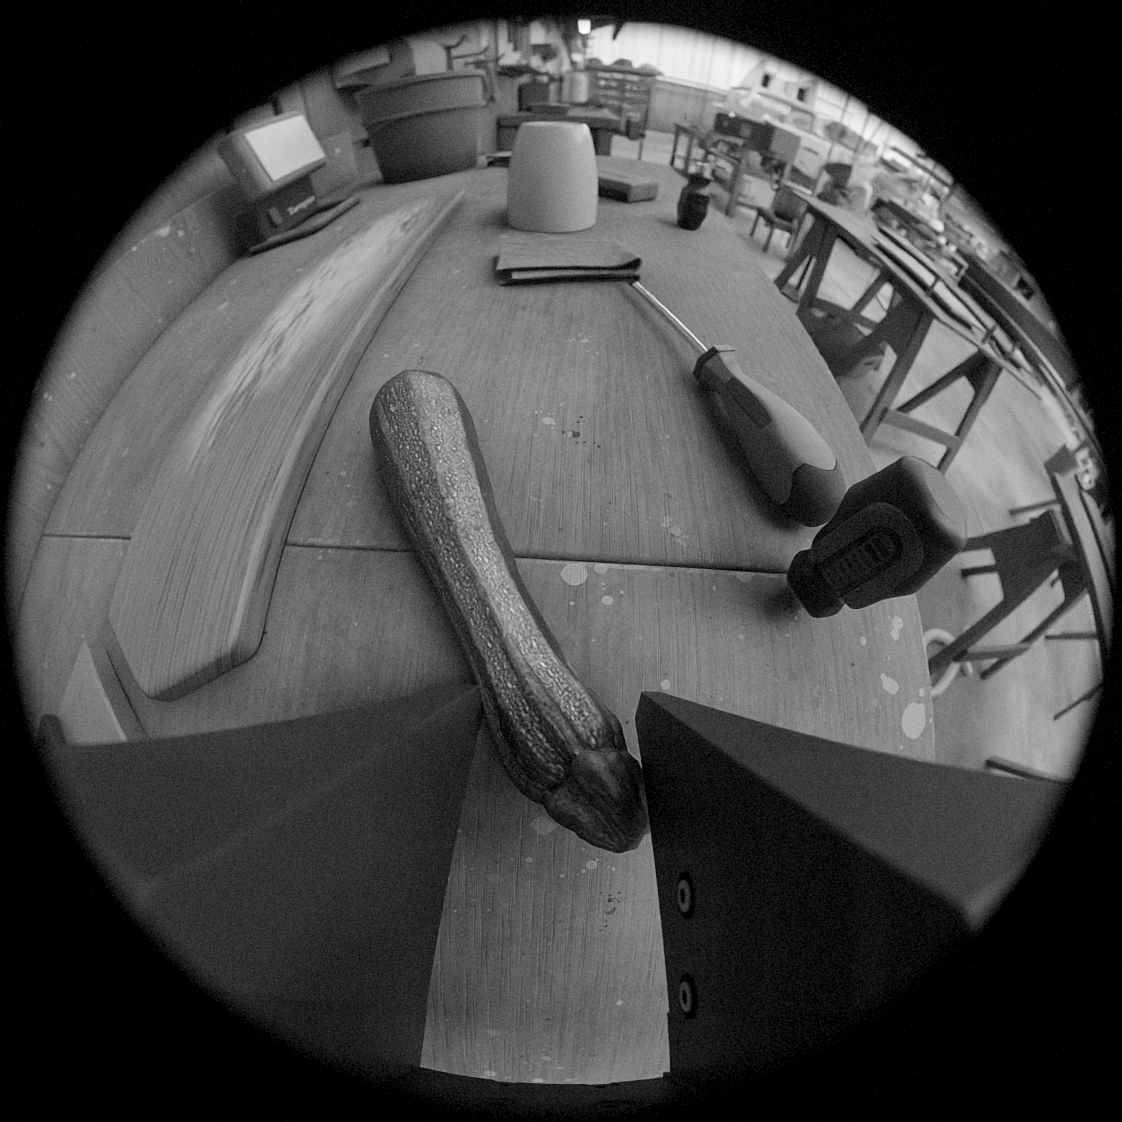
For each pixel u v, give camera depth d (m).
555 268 0.210
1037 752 0.757
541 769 0.080
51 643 0.105
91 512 0.144
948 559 0.066
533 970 0.082
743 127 1.847
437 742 0.060
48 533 0.137
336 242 0.236
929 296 0.683
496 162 0.402
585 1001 0.076
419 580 0.133
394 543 0.139
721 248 0.267
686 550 0.140
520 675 0.094
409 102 0.248
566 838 0.102
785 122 4.618
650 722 0.083
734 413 0.152
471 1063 0.060
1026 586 0.487
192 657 0.099
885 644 0.127
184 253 0.215
